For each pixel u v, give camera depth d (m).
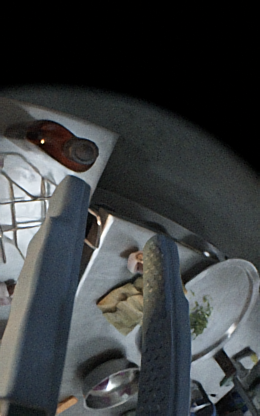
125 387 0.923
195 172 1.072
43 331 0.069
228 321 0.850
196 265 0.577
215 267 0.563
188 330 0.100
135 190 1.173
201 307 0.723
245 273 0.640
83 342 0.710
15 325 0.072
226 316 0.817
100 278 0.546
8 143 0.293
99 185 1.120
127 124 0.802
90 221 0.523
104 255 0.497
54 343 0.070
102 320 0.660
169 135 0.852
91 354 0.765
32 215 0.424
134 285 0.565
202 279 0.624
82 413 1.073
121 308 0.629
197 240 1.304
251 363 1.372
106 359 0.810
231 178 1.090
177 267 0.106
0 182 0.352
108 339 0.732
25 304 0.070
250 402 1.296
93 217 0.511
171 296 0.099
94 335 0.700
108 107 0.710
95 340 0.718
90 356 0.772
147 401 0.099
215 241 1.592
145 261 0.118
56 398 0.069
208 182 1.135
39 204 0.408
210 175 1.085
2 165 0.304
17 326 0.069
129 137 0.874
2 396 0.064
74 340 0.692
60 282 0.073
